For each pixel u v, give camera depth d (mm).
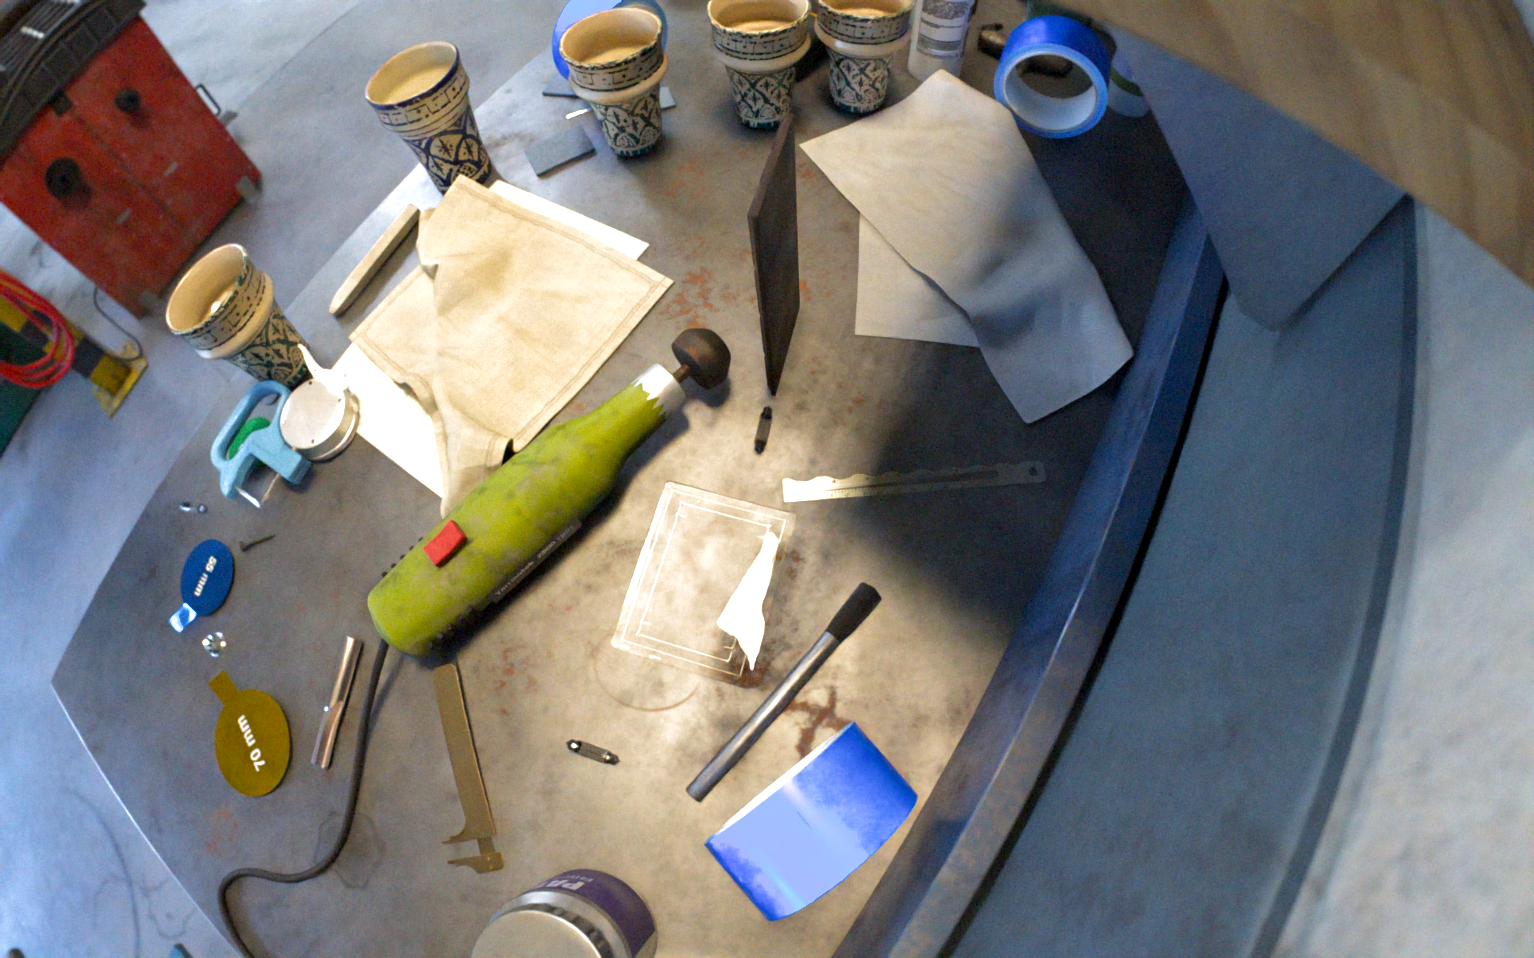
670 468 434
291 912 329
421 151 473
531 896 280
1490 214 85
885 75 513
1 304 1044
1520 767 64
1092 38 464
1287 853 110
